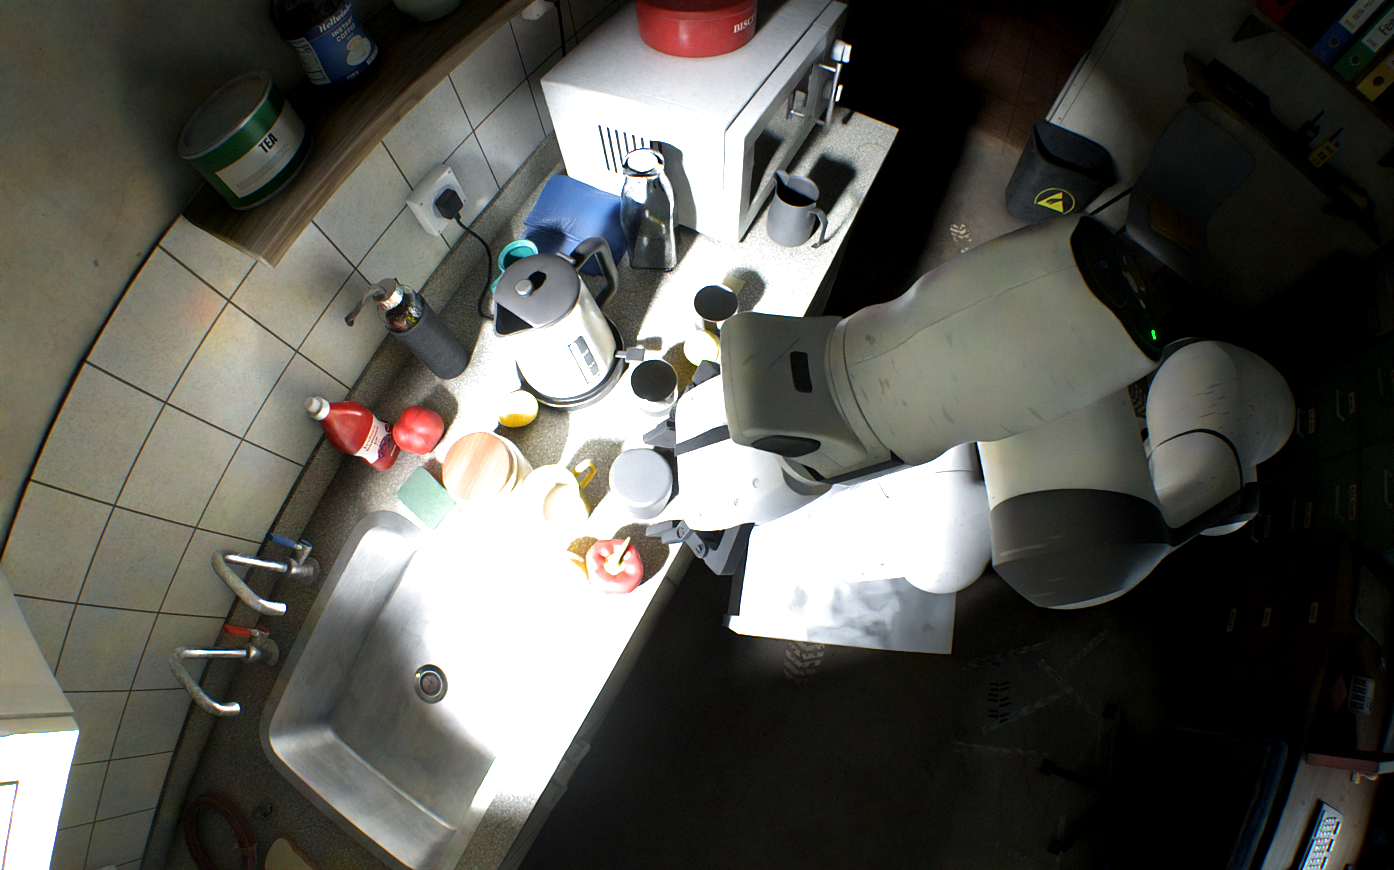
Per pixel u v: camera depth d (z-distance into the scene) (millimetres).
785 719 1548
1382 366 966
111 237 362
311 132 433
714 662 1605
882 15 2464
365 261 730
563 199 982
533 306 679
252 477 694
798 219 876
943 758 1485
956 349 210
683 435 390
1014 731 1491
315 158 425
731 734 1542
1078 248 174
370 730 894
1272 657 1010
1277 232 1413
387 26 489
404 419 803
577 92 744
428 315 751
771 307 916
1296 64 879
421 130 691
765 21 776
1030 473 251
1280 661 972
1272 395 292
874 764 1494
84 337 375
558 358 748
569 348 738
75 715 448
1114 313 169
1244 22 909
